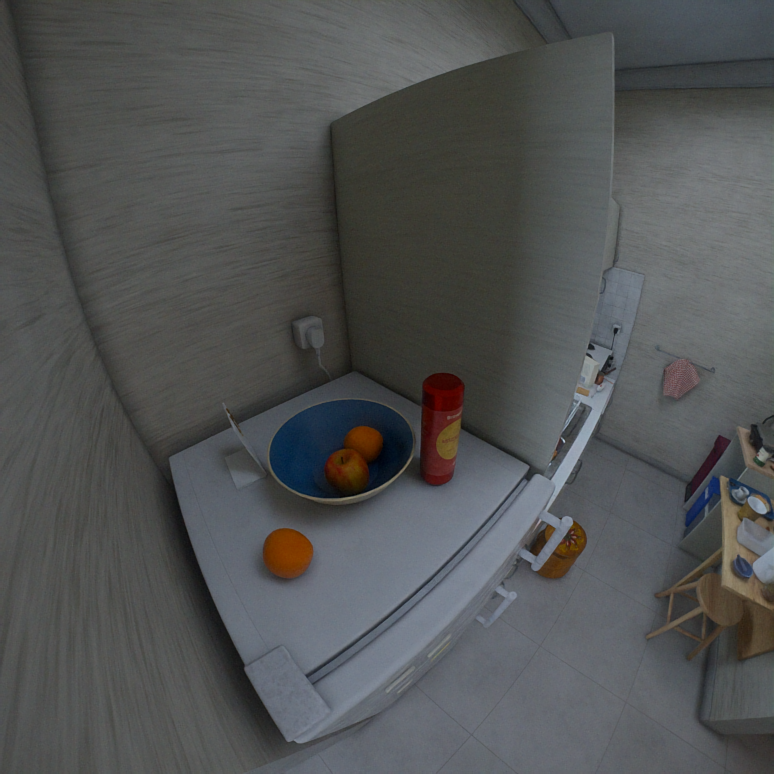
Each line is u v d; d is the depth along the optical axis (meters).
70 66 0.177
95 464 0.248
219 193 0.464
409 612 0.308
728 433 1.440
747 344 1.194
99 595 0.136
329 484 0.443
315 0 0.341
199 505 0.444
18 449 0.120
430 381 0.411
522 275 0.400
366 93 0.547
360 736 0.799
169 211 0.413
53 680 0.059
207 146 0.401
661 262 1.540
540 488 0.460
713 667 0.654
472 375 0.553
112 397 0.414
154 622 0.186
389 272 0.611
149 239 0.408
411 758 0.705
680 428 1.789
